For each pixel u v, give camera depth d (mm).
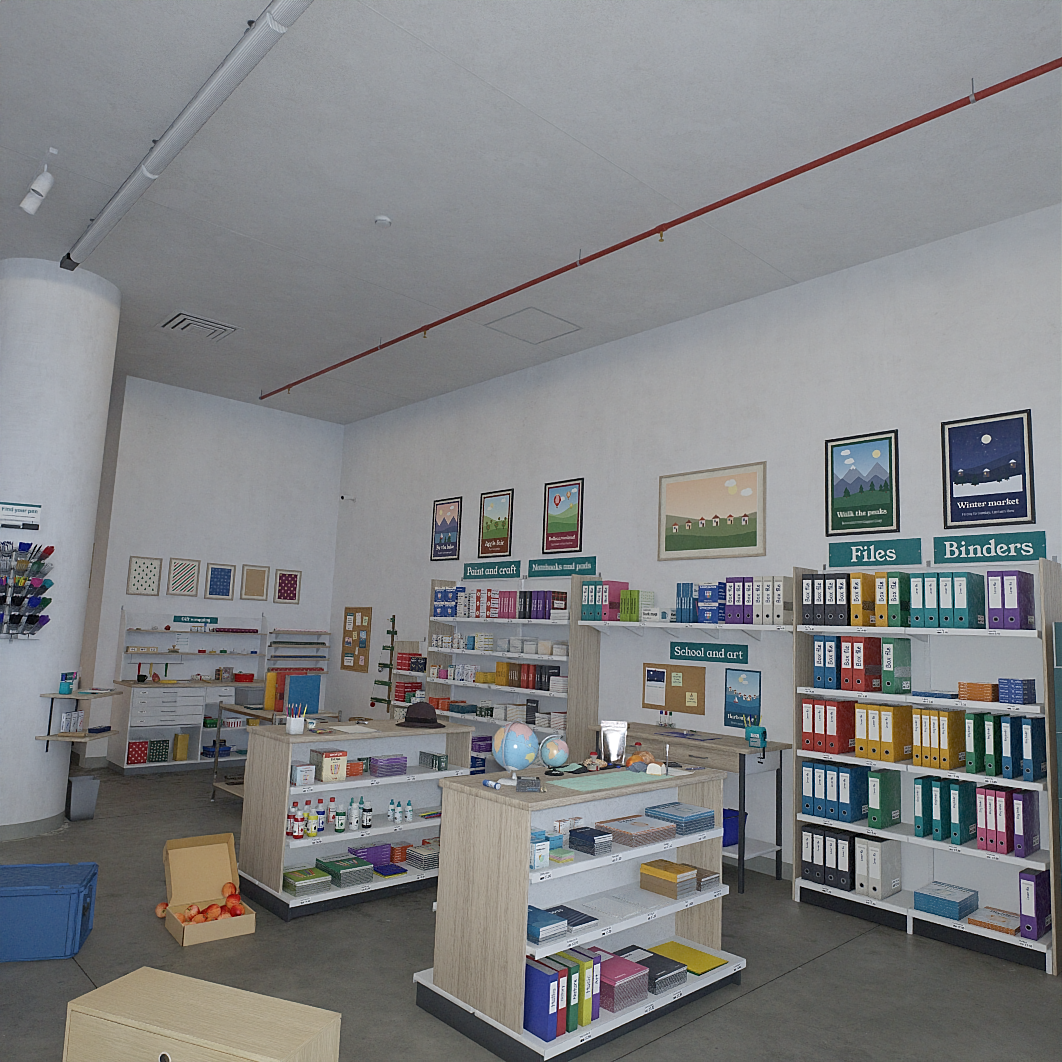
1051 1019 3422
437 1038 3088
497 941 3045
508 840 3067
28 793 5603
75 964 3587
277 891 4332
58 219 5310
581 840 3317
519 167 4522
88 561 6156
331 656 10084
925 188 4550
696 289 6016
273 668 9536
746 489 5944
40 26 3547
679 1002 3416
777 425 5827
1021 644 4470
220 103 3755
